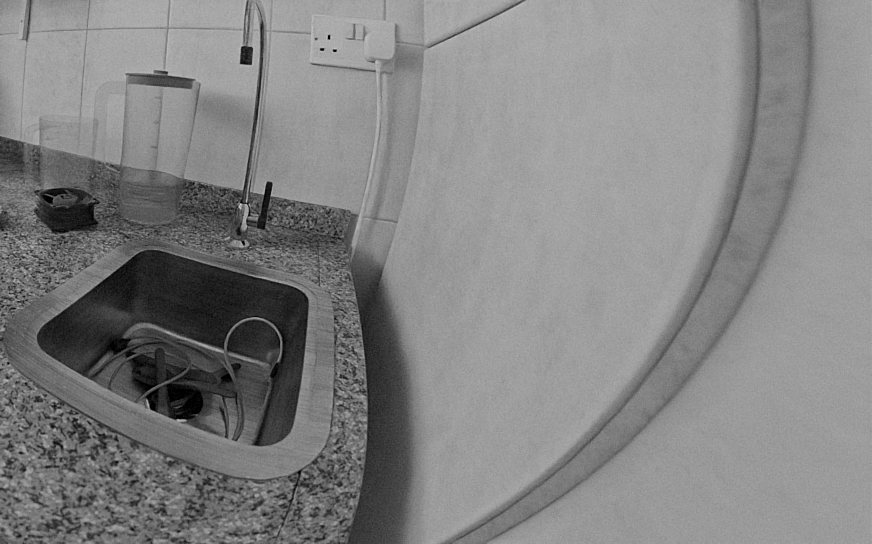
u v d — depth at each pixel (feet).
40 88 2.669
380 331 1.103
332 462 0.361
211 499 0.338
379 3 1.421
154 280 1.424
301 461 0.389
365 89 1.503
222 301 1.266
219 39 1.910
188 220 1.781
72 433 0.505
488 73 0.628
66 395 0.608
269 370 1.104
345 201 1.579
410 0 1.324
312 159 1.672
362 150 1.526
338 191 1.600
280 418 0.643
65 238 1.450
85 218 1.612
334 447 0.403
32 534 0.237
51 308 0.938
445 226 0.811
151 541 0.243
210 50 1.943
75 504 0.327
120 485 0.382
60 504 0.322
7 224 1.516
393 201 1.436
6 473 0.373
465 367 0.375
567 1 0.189
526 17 0.386
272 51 1.755
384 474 0.381
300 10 1.654
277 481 0.354
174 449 0.471
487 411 0.175
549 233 0.247
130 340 1.291
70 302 0.982
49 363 0.706
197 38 1.980
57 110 2.585
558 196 0.241
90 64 2.399
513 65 0.479
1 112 2.946
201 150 2.009
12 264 1.172
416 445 0.353
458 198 0.758
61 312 0.932
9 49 2.851
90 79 2.405
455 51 0.877
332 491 0.279
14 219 1.585
